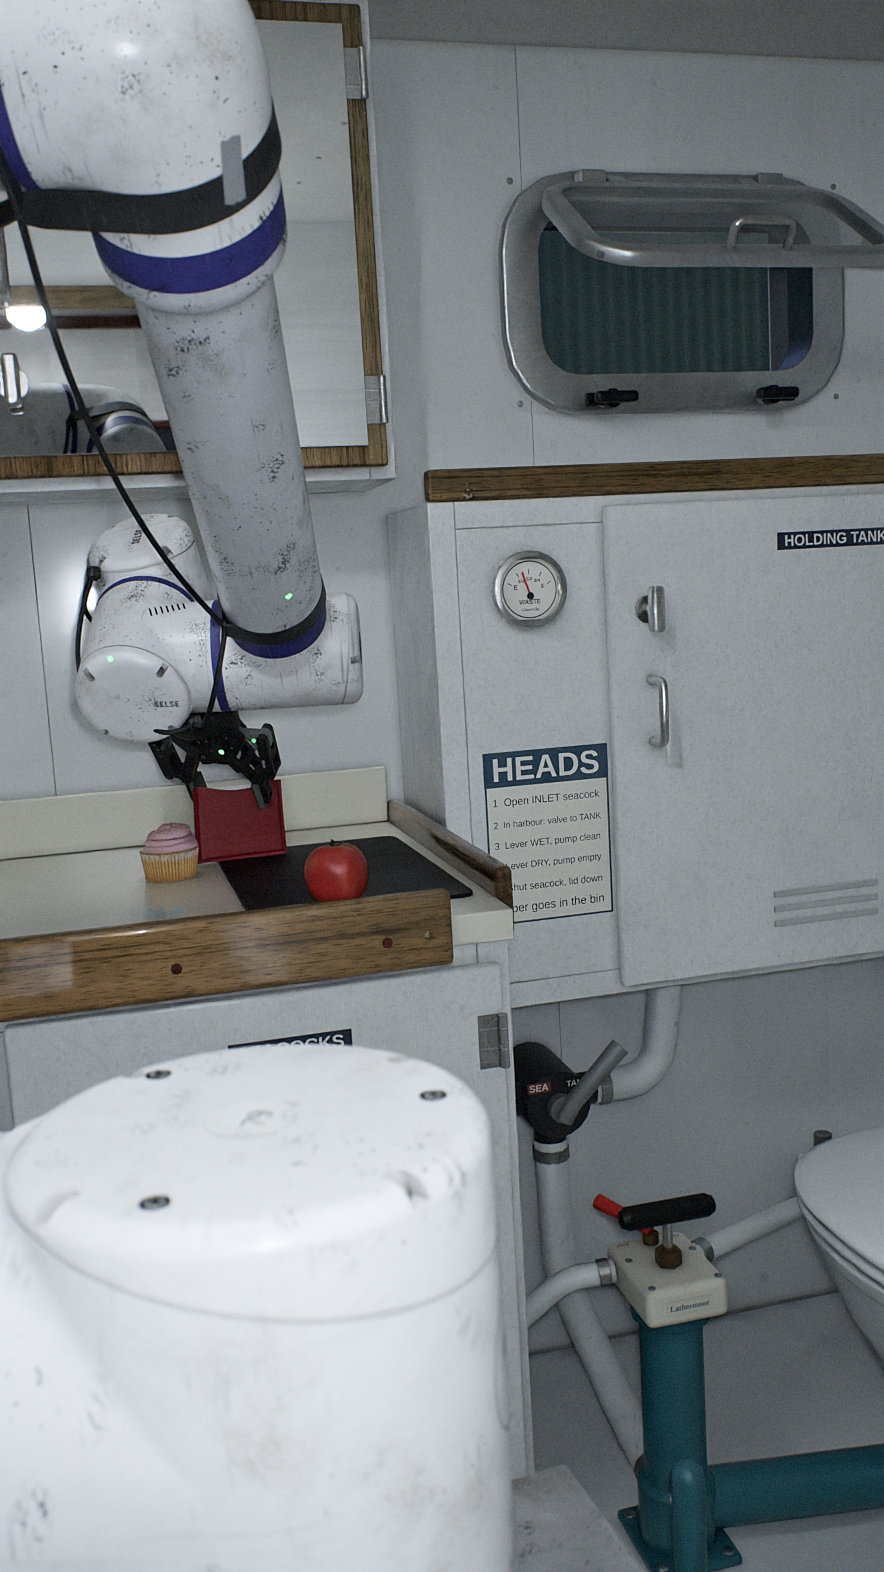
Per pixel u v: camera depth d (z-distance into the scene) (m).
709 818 1.543
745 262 1.471
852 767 1.581
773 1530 1.451
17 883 1.415
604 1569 0.610
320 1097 0.448
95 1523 0.367
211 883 1.358
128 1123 0.436
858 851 1.597
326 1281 0.363
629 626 1.489
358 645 1.149
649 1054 1.701
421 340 1.614
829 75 1.703
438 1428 0.389
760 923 1.576
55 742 1.565
